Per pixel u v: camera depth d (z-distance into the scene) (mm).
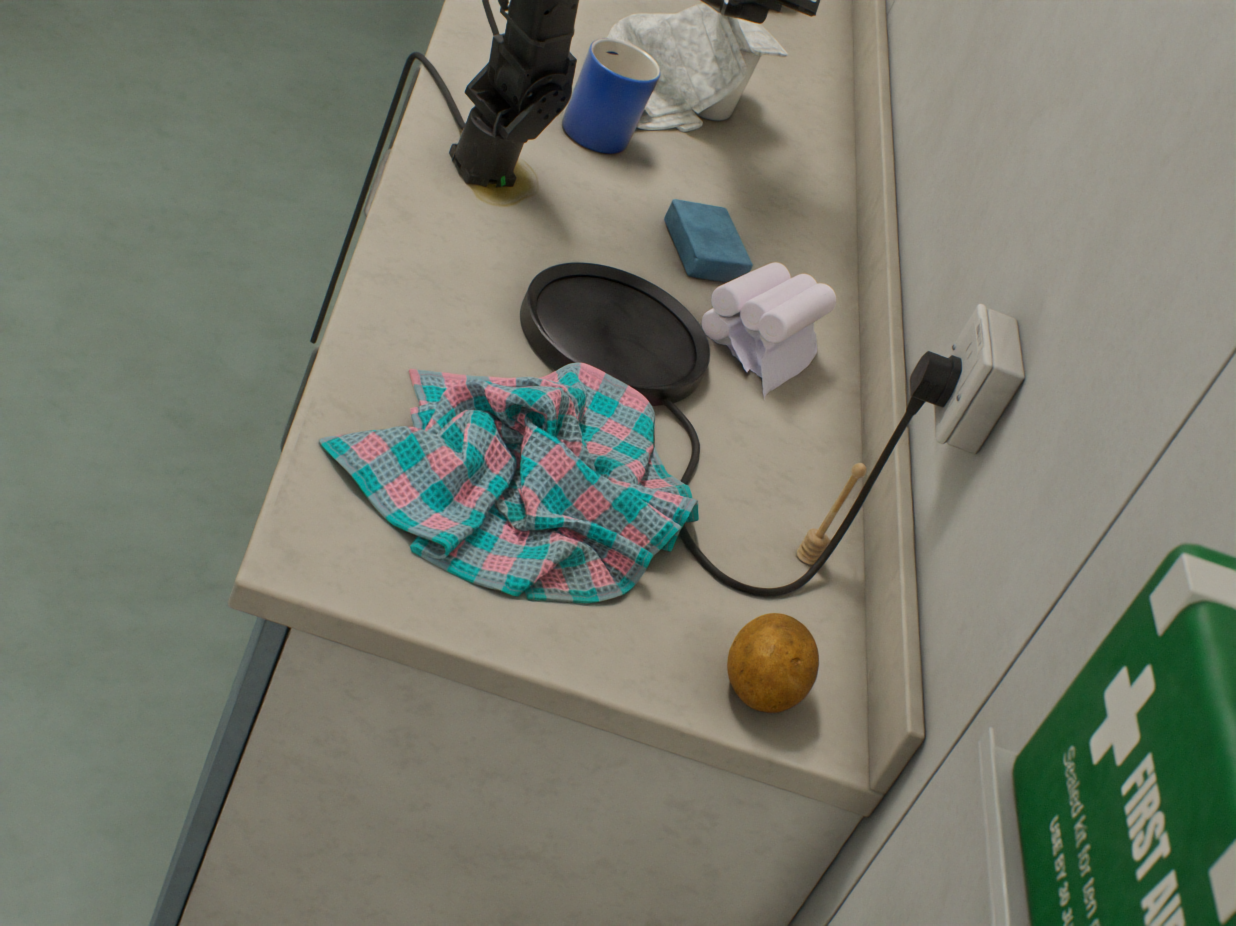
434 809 1579
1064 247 1548
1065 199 1585
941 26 2177
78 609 2537
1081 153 1585
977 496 1547
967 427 1563
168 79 3534
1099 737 955
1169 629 923
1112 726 946
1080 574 1303
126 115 3403
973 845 1321
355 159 3563
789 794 1535
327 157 3534
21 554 2571
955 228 1857
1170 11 1499
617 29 2225
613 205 2018
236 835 1618
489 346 1759
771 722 1528
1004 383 1534
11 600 2508
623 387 1746
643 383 1776
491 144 1921
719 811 1553
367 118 3682
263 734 1542
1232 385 1181
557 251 1915
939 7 2215
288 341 3103
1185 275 1303
